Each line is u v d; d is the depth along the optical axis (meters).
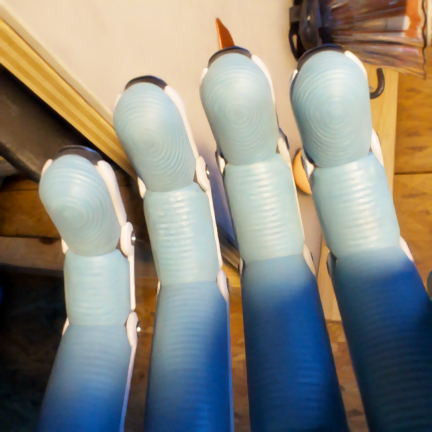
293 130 0.347
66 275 0.078
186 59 0.191
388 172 0.443
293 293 0.083
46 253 0.553
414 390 0.062
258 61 0.073
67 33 0.128
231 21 0.235
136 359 0.500
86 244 0.071
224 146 0.082
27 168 0.438
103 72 0.142
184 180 0.081
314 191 0.085
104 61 0.143
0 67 0.406
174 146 0.073
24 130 0.431
